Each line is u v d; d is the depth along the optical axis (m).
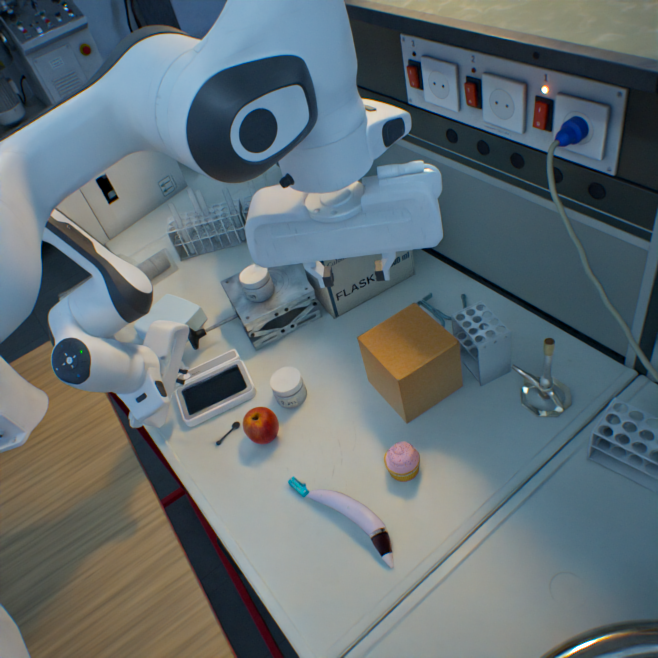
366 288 1.338
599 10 0.786
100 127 0.491
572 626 0.833
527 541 0.924
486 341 1.061
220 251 1.621
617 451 0.983
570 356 1.139
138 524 1.085
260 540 1.023
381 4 0.962
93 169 0.500
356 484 1.055
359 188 0.597
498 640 0.841
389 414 1.140
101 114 0.488
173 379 1.147
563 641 0.743
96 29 3.981
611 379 1.086
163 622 0.952
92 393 1.341
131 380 0.998
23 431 1.287
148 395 1.024
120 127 0.503
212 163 0.443
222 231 1.664
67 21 3.075
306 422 1.171
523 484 0.993
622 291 1.008
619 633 0.721
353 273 1.293
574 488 0.964
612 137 0.845
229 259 1.588
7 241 0.384
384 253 0.629
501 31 0.799
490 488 0.996
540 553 0.908
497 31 0.801
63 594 1.023
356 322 1.326
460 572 0.915
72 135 0.476
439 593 0.901
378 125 0.541
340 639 0.885
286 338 1.340
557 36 0.762
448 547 0.942
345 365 1.248
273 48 0.437
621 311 1.037
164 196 1.853
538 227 1.084
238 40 0.428
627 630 0.722
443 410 1.120
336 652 0.874
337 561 0.969
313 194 0.607
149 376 1.021
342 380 1.222
